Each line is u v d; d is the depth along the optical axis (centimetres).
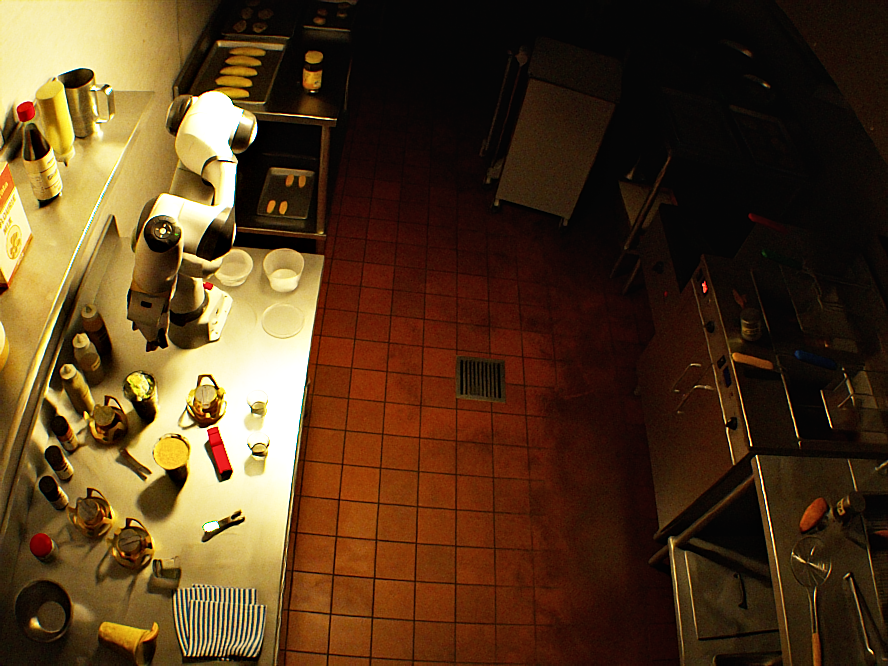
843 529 183.3
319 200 290.5
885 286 224.0
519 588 254.9
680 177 379.9
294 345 192.7
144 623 142.1
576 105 306.3
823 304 234.0
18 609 132.0
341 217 348.0
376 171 372.2
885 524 200.5
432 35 468.3
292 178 322.8
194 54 250.3
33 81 129.7
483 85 439.2
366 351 304.6
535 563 261.8
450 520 266.6
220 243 121.9
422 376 302.1
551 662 239.7
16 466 146.3
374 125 395.5
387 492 268.8
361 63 432.7
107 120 130.4
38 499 152.7
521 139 328.8
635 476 291.0
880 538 193.1
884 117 103.0
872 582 177.9
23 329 103.7
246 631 145.9
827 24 118.8
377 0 430.6
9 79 118.5
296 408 181.7
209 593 149.4
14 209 105.5
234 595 150.4
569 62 311.8
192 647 140.8
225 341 189.4
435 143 394.5
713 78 329.7
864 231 254.9
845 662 162.0
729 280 239.6
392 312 319.0
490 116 419.5
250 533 160.1
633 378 320.9
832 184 278.5
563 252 360.1
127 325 186.5
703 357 240.3
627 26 368.8
